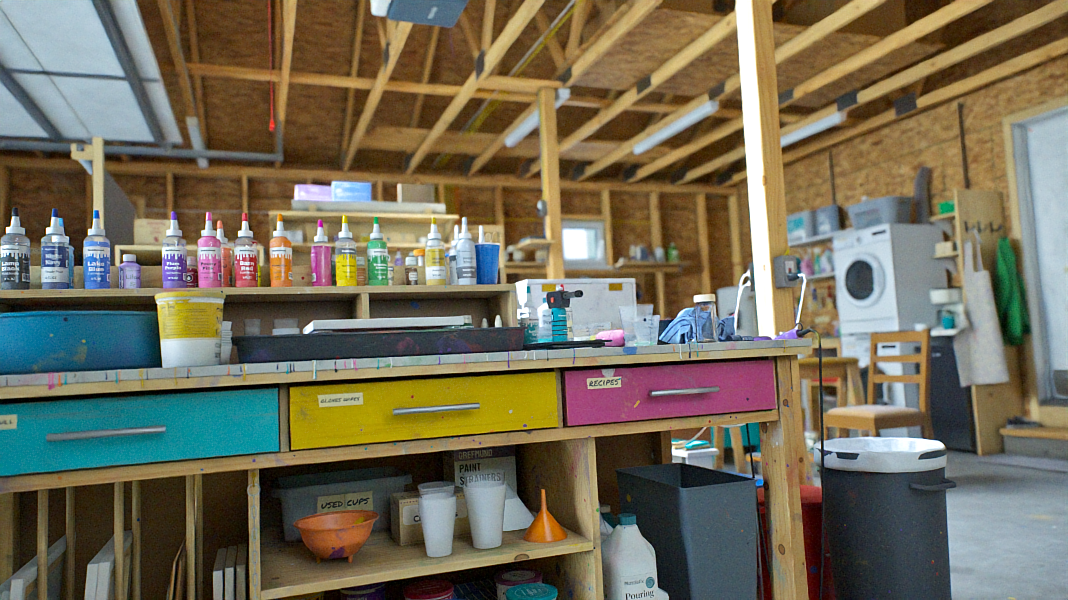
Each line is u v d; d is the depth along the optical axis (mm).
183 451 1295
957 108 5931
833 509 1998
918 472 1887
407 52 6294
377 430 1412
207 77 6114
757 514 2304
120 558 1442
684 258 8446
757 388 1720
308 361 1342
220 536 1875
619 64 5004
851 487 1941
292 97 6464
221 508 1881
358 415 1402
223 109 6429
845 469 1948
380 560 1530
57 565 1551
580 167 7817
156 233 3684
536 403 1528
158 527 1830
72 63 3813
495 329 1523
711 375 1680
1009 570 2698
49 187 6326
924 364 4123
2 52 3646
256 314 1993
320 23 5885
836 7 4845
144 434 1277
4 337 1259
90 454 1247
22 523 1735
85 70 3906
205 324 1316
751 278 2696
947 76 6011
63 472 1248
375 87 5097
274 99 6444
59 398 1781
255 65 6104
